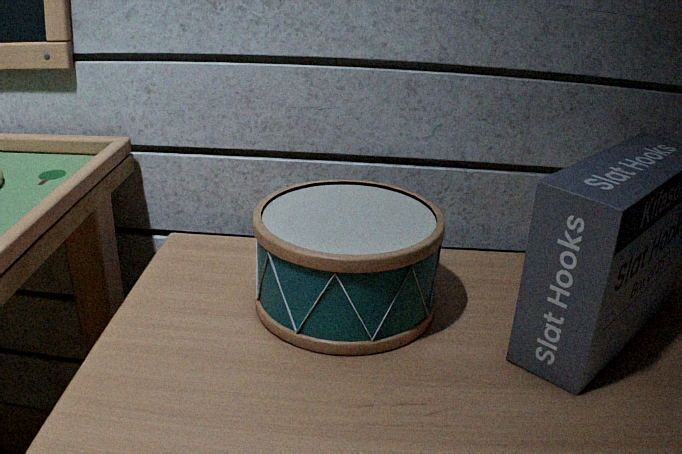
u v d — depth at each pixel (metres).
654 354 0.491
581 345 0.430
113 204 0.694
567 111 0.627
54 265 0.732
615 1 0.580
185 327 0.507
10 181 0.570
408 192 0.566
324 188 0.575
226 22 0.608
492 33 0.601
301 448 0.391
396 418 0.421
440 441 0.401
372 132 0.647
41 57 0.613
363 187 0.581
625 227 0.396
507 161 0.652
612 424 0.415
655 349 0.497
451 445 0.398
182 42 0.618
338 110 0.640
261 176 0.672
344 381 0.456
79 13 0.609
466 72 0.629
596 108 0.624
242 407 0.424
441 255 0.642
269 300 0.502
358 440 0.400
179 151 0.678
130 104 0.646
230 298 0.552
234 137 0.656
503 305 0.558
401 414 0.425
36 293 0.765
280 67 0.624
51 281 0.741
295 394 0.440
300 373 0.462
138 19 0.610
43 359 0.794
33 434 0.848
